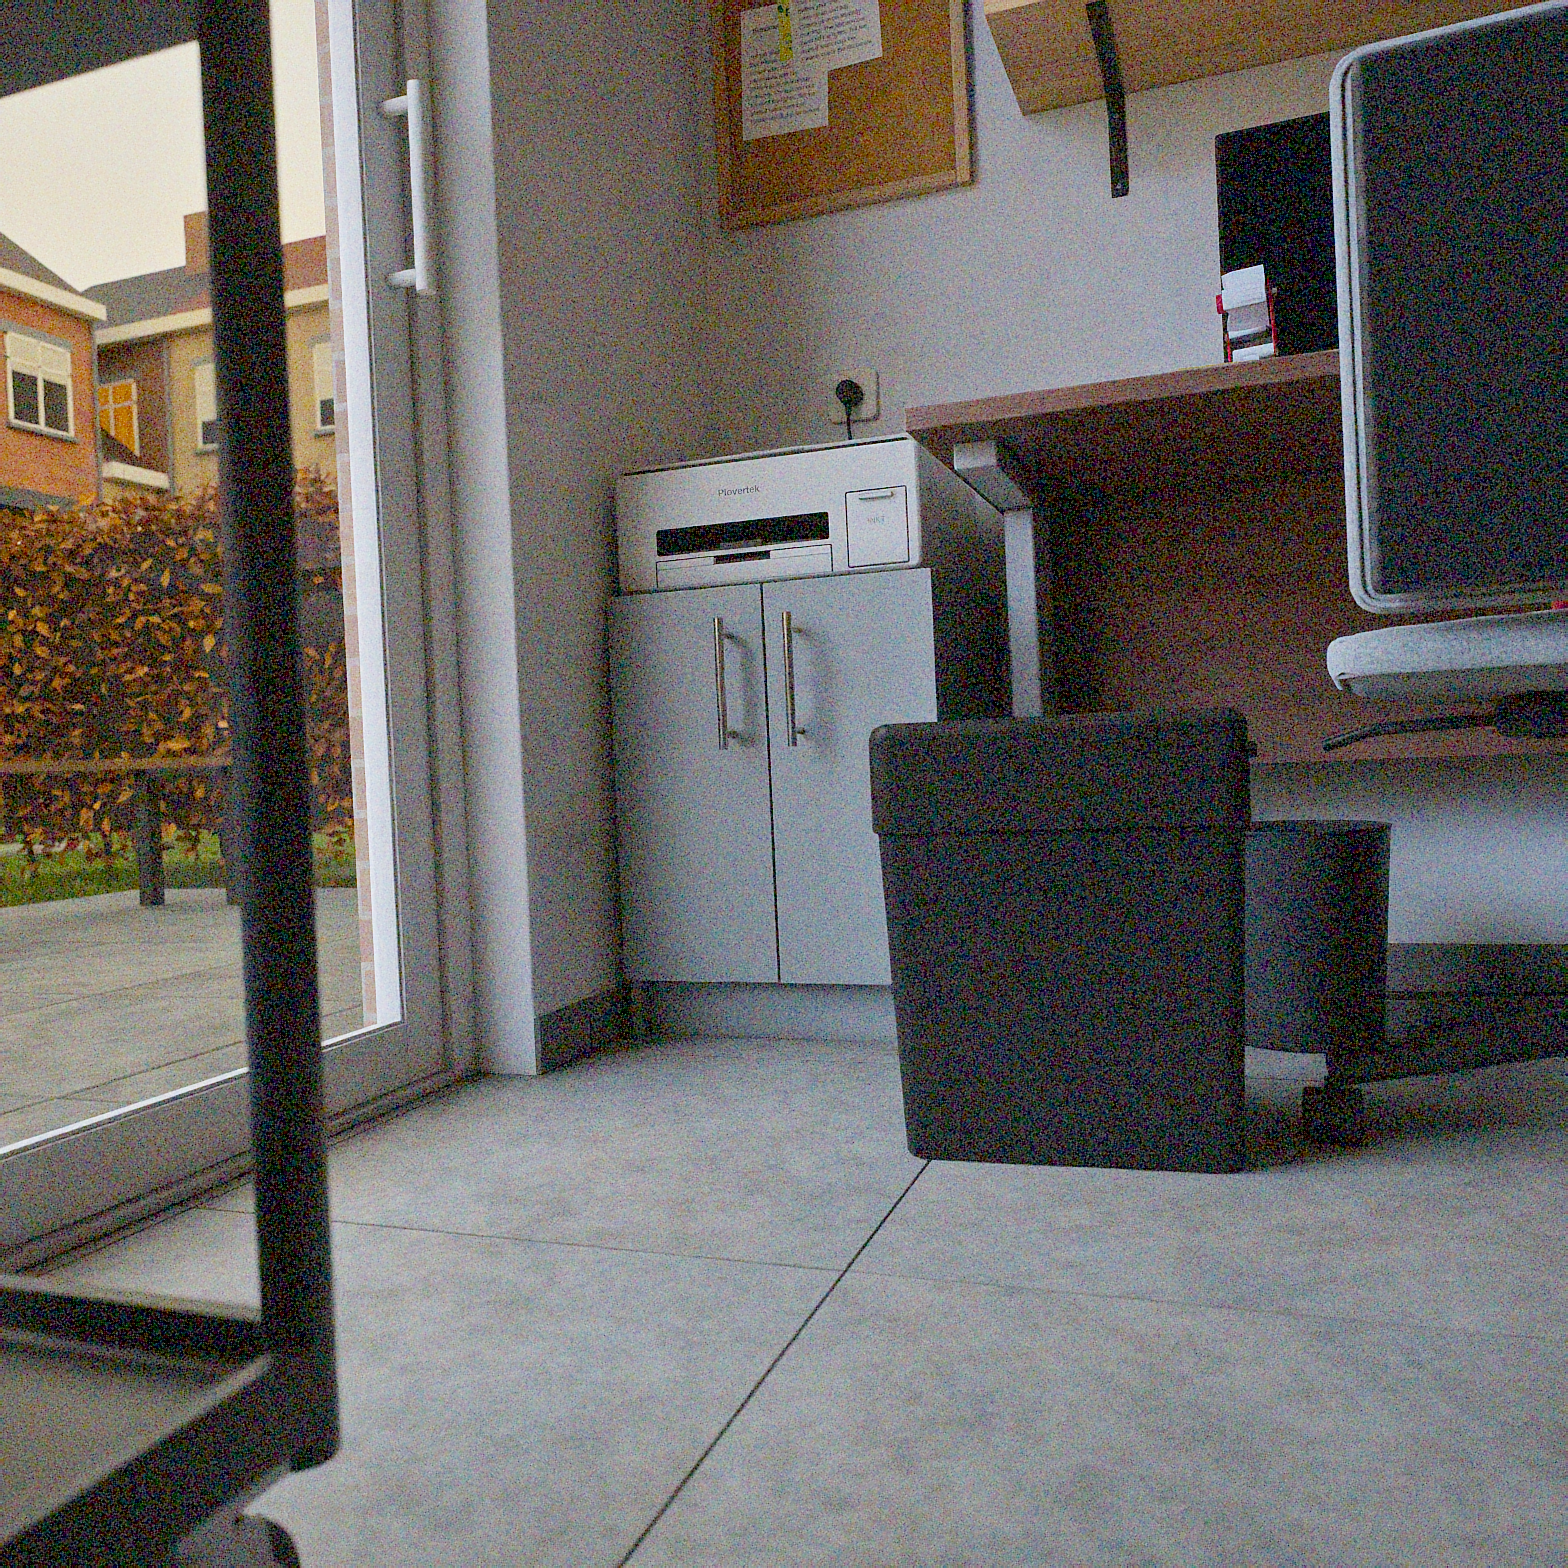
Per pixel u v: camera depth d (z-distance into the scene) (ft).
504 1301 2.997
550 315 5.521
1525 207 3.037
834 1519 2.086
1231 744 3.553
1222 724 3.553
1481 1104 4.197
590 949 5.632
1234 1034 3.609
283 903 1.707
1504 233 3.059
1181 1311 2.783
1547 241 3.027
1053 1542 2.000
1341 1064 3.829
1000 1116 3.802
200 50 1.701
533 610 5.295
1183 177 6.278
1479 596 3.250
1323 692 5.576
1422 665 3.367
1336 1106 3.810
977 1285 2.965
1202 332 6.266
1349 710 5.543
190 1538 1.542
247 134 1.698
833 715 5.367
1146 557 5.812
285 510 1.723
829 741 5.376
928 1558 1.974
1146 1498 2.104
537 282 5.429
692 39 7.108
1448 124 3.079
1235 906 3.588
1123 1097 3.696
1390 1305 2.767
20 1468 1.565
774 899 5.480
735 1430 2.375
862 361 6.848
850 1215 3.449
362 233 4.853
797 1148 4.056
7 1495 1.507
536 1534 2.082
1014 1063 3.780
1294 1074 4.668
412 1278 3.158
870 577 5.299
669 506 5.733
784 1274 3.080
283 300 1.740
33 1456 1.592
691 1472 2.248
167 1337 1.850
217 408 1.707
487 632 5.200
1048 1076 3.754
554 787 5.398
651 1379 2.586
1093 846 3.676
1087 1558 1.957
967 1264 3.089
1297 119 5.552
